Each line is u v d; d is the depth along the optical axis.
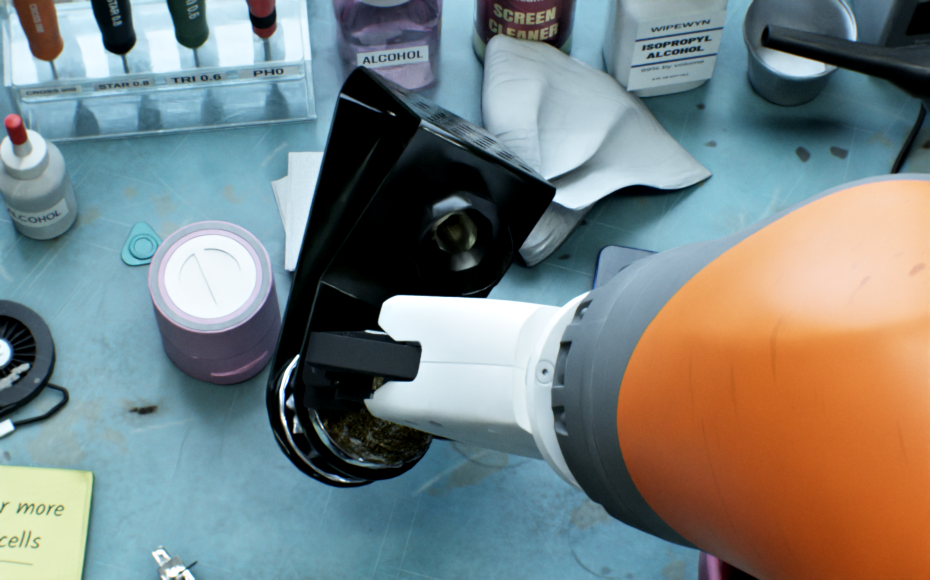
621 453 0.713
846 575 0.627
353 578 1.073
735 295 0.654
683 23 1.111
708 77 1.168
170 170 1.160
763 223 0.691
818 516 0.622
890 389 0.598
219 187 1.157
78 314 1.127
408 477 1.094
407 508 1.088
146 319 1.126
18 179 1.093
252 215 1.150
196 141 1.167
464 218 0.963
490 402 0.788
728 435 0.645
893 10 1.125
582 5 1.204
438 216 0.915
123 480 1.092
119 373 1.114
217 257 1.073
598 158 1.154
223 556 1.077
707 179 1.162
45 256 1.139
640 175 1.148
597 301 0.746
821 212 0.661
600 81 1.168
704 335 0.658
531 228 0.962
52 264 1.138
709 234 1.150
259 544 1.080
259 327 1.075
